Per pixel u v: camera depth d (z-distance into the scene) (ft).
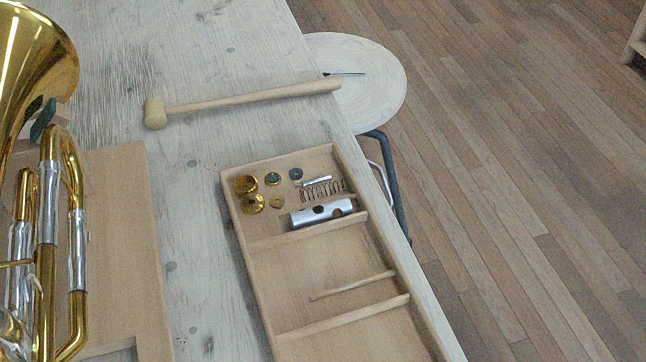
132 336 1.386
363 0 7.954
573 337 4.411
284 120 2.019
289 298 1.505
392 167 4.294
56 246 1.104
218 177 1.832
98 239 1.592
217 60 2.274
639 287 4.710
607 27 7.460
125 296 1.464
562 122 6.153
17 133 1.334
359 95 3.648
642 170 5.646
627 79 6.679
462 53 7.053
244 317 1.485
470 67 6.851
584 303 4.617
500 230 5.149
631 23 7.531
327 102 2.085
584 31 7.391
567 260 4.912
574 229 5.145
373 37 7.312
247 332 1.456
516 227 5.170
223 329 1.462
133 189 1.722
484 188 5.502
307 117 2.029
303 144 1.934
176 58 2.288
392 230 1.678
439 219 5.246
